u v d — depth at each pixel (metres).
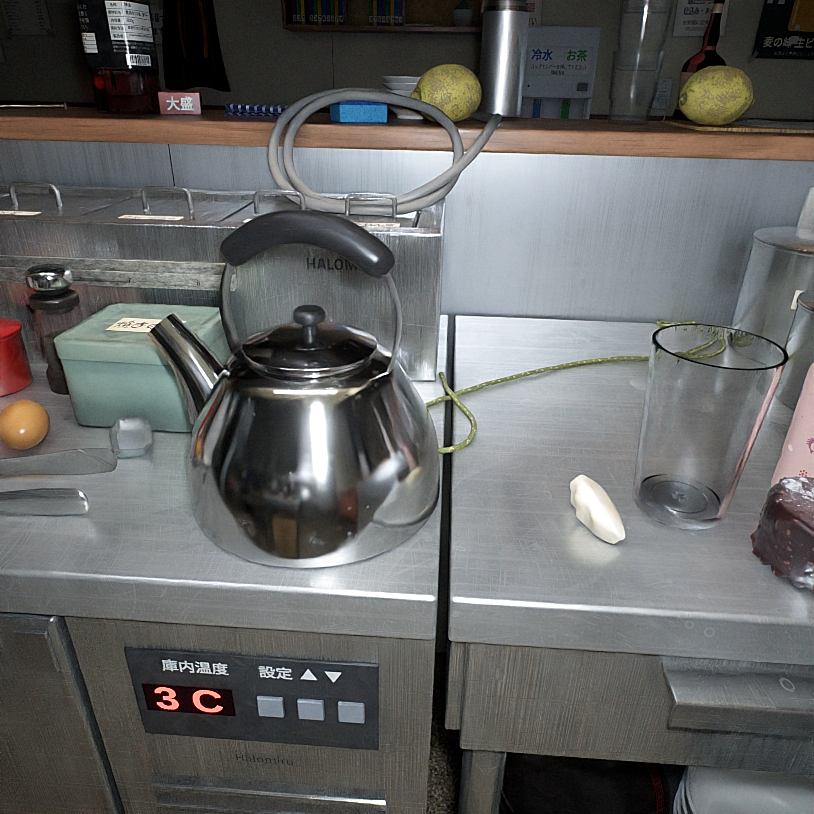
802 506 0.440
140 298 0.700
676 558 0.462
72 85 2.992
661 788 0.759
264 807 0.553
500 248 0.896
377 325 0.696
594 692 0.465
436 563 0.453
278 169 0.798
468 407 0.669
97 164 0.880
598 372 0.757
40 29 2.889
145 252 0.676
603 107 2.886
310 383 0.428
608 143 0.807
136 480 0.537
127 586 0.435
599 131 0.804
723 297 0.906
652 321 0.929
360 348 0.455
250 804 0.554
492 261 0.905
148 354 0.569
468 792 0.563
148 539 0.469
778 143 0.794
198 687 0.487
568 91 2.594
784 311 0.744
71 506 0.485
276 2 2.784
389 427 0.444
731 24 2.710
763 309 0.764
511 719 0.485
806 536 0.420
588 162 0.837
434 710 1.265
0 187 0.862
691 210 0.856
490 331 0.874
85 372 0.587
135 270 0.682
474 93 0.851
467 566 0.450
